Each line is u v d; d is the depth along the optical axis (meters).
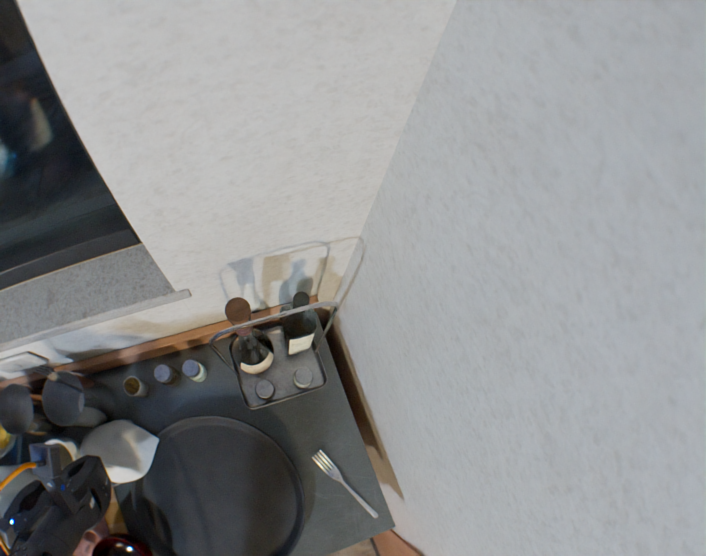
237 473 0.593
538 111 0.182
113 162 0.235
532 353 0.245
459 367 0.358
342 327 0.794
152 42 0.164
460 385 0.363
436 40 0.240
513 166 0.219
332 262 0.605
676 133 0.104
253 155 0.302
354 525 0.598
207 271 0.468
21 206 1.620
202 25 0.169
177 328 0.621
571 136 0.166
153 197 0.294
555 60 0.155
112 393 0.614
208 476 0.579
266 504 0.577
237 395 0.670
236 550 0.525
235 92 0.230
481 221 0.271
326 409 0.691
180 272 0.441
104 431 0.544
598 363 0.183
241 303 0.418
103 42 0.147
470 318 0.319
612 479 0.173
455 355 0.361
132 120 0.210
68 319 0.430
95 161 0.224
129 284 0.473
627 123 0.128
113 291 0.463
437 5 0.206
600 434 0.184
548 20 0.146
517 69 0.184
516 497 0.289
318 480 0.628
